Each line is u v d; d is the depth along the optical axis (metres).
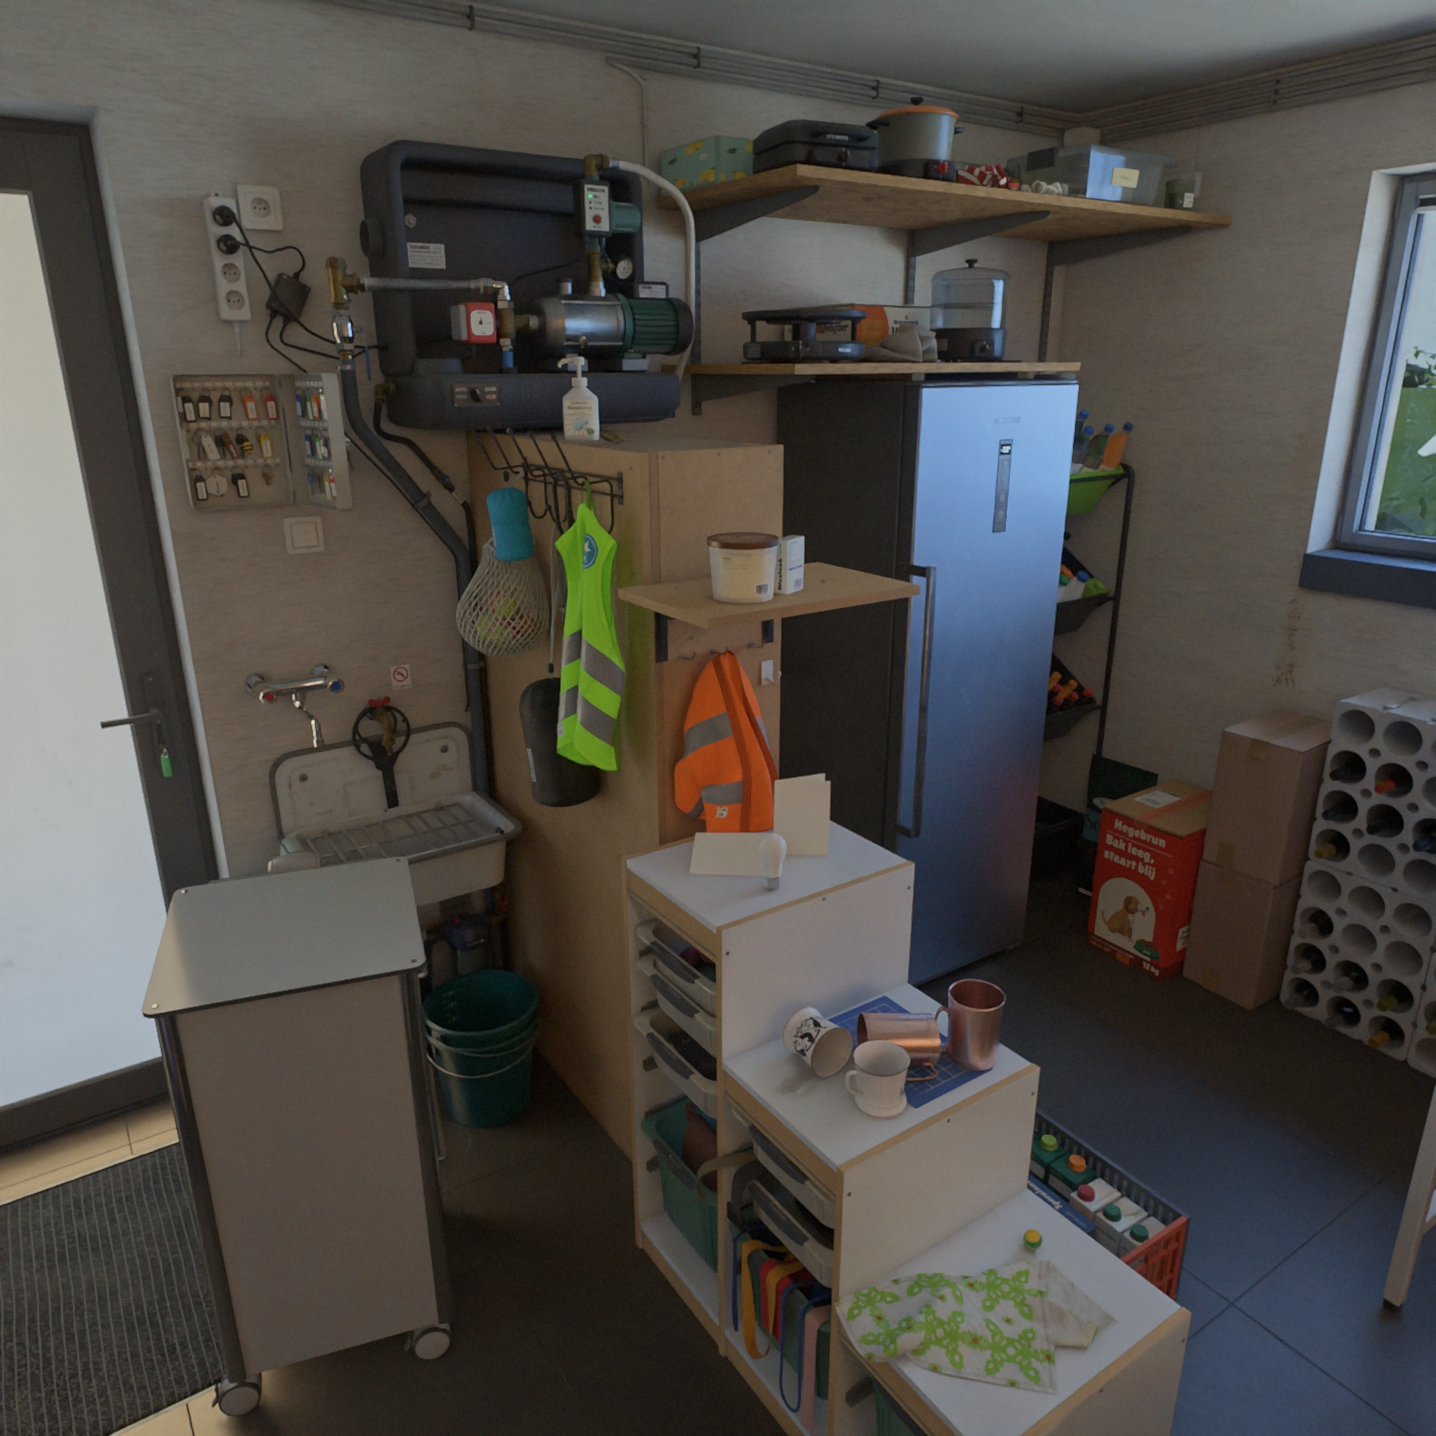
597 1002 2.568
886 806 2.984
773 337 3.032
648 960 2.080
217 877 2.753
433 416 2.241
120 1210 2.439
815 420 2.933
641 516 1.930
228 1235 1.836
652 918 2.095
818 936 1.901
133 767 2.576
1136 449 3.518
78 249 2.235
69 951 2.605
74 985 2.632
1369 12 2.468
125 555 2.433
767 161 2.408
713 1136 2.135
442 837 2.611
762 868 1.893
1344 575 3.025
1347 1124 2.688
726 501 2.023
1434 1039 2.946
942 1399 1.517
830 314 2.443
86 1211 2.436
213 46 2.119
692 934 1.860
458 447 2.608
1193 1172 2.531
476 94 2.417
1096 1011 3.162
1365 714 2.983
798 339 2.571
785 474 3.087
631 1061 2.170
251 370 2.309
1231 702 3.404
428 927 2.911
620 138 2.631
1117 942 3.425
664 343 2.521
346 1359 2.067
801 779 2.016
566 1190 2.488
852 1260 1.664
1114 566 3.670
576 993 2.671
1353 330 2.945
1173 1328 1.626
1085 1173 2.257
